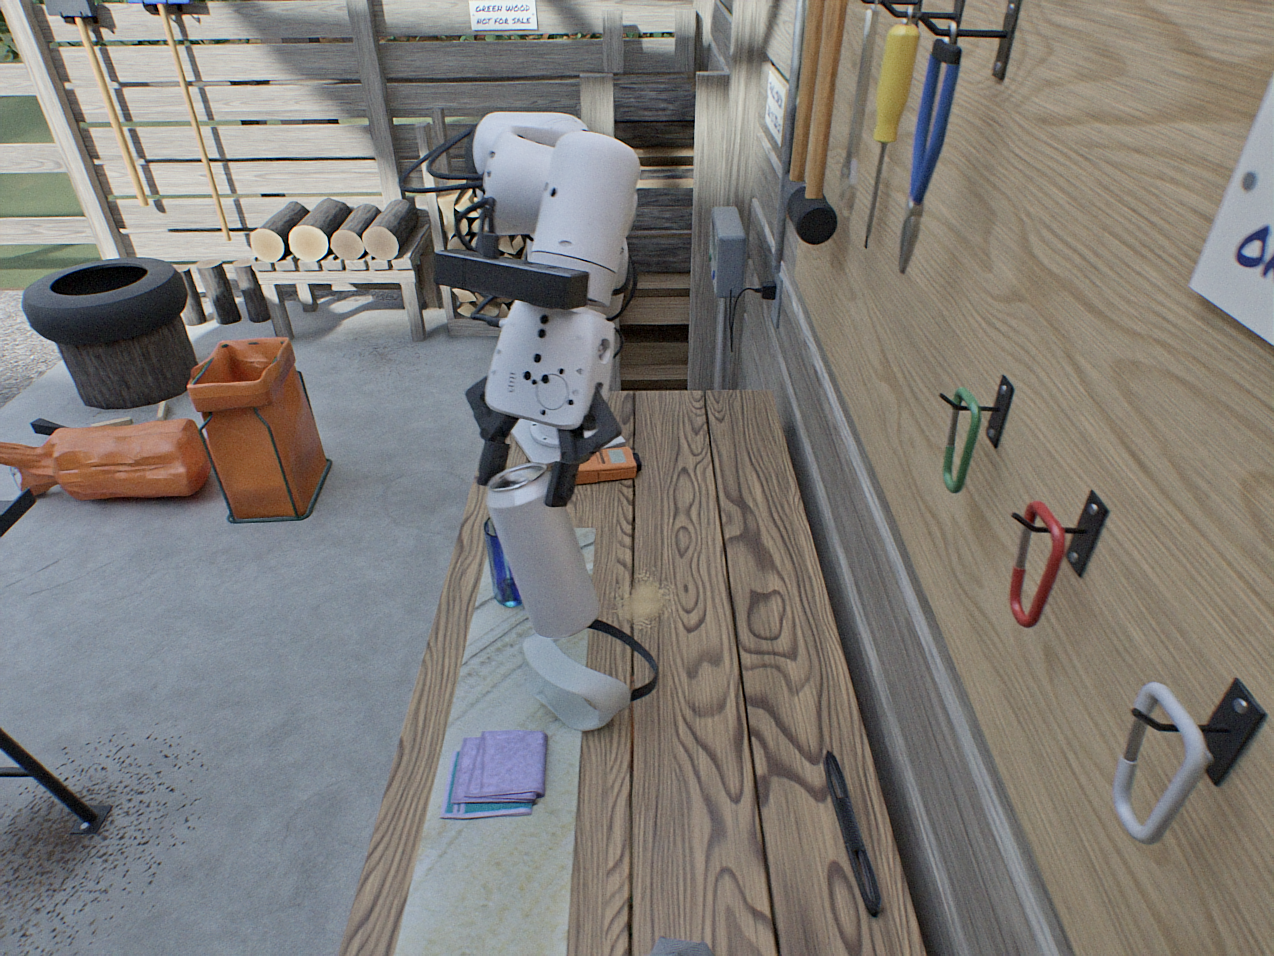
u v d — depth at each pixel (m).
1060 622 0.546
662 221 2.699
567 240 0.663
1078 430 0.521
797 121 1.215
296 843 1.795
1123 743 0.475
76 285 3.453
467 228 3.566
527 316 0.692
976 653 0.684
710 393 1.669
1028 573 0.590
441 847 0.870
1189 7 0.413
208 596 2.444
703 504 1.363
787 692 1.037
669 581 1.210
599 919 0.809
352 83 3.875
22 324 4.079
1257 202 0.360
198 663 2.227
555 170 0.671
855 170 0.886
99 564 2.571
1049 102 0.555
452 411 3.316
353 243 3.576
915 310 0.829
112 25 3.504
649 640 1.114
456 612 1.163
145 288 3.192
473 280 0.620
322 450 2.973
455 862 0.857
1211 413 0.399
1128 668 0.469
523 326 0.694
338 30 3.510
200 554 2.604
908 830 0.920
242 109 3.696
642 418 1.592
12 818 1.854
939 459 0.766
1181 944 0.425
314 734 2.031
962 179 0.706
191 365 3.503
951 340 0.734
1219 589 0.395
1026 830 0.597
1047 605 0.563
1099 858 0.501
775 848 0.867
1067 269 0.533
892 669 0.975
